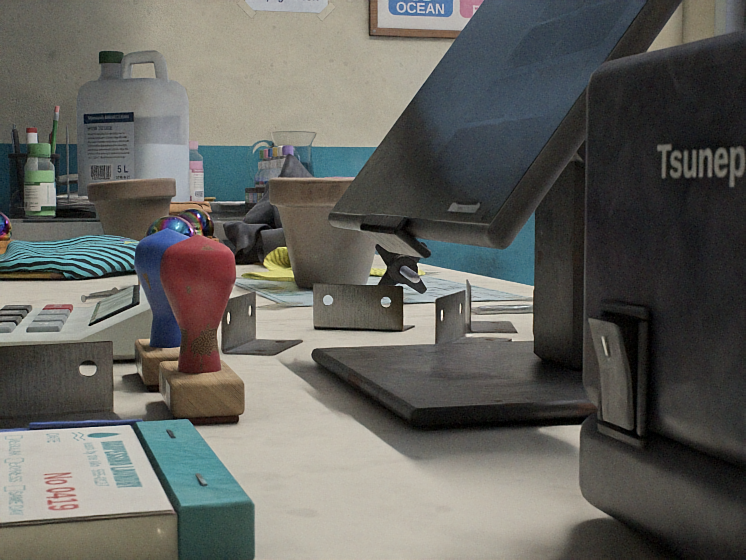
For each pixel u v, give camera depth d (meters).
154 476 0.313
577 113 0.408
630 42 0.411
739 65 0.242
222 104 2.944
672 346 0.271
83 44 2.848
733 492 0.249
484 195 0.431
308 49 2.990
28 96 2.824
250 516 0.285
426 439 0.428
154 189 1.499
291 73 2.983
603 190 0.303
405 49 3.056
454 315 0.696
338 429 0.446
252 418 0.467
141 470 0.319
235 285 1.118
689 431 0.265
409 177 0.541
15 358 0.460
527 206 0.404
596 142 0.307
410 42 3.058
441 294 1.009
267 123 2.977
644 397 0.281
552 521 0.322
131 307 0.624
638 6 0.420
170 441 0.352
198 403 0.452
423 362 0.557
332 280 1.052
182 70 2.913
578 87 0.419
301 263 1.056
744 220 0.242
